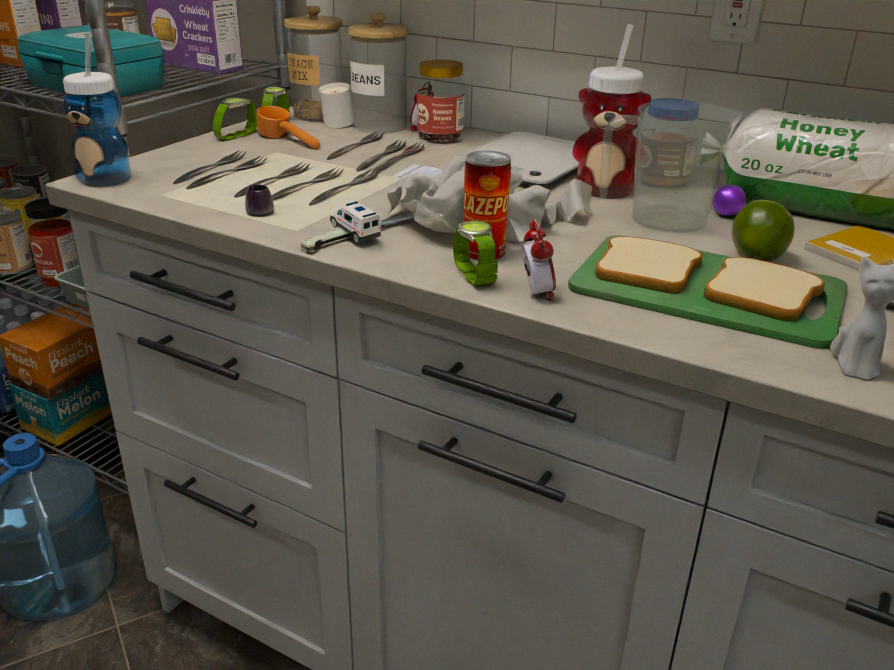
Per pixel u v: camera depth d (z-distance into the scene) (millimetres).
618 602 1023
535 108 1438
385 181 1247
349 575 1274
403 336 1021
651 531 941
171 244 1162
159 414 1372
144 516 1524
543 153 1325
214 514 1414
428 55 1501
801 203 1130
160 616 1674
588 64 1359
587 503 972
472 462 992
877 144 1066
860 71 1166
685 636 980
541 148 1348
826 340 821
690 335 845
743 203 1121
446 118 1397
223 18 1520
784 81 1221
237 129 1481
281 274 1074
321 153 1365
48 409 1847
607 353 843
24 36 1402
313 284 1052
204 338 1212
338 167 1301
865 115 1186
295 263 1017
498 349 944
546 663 1138
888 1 1116
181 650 1603
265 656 1594
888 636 851
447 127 1405
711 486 876
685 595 966
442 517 1122
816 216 1135
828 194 1106
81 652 1595
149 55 1397
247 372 1194
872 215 1094
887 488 786
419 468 1105
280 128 1426
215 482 1356
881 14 1126
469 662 1224
